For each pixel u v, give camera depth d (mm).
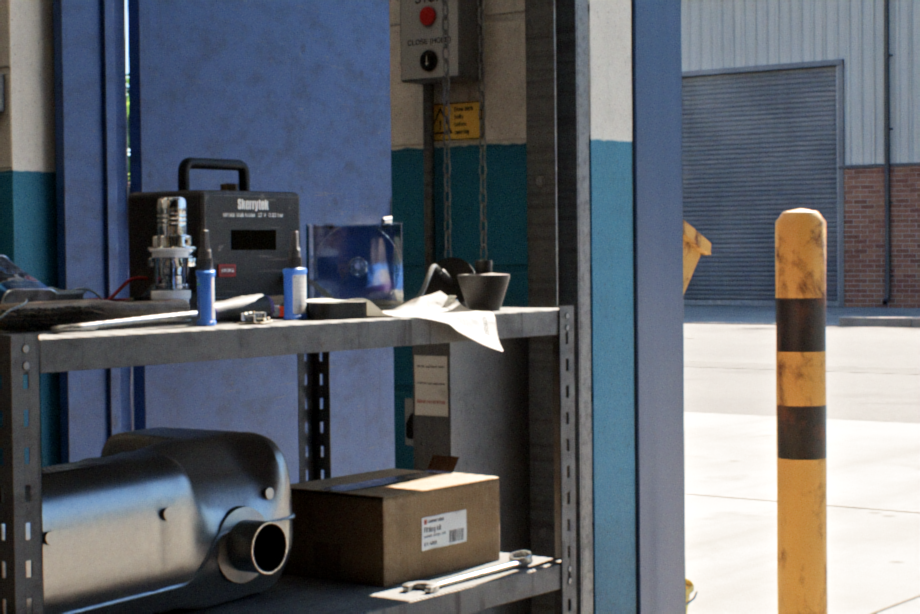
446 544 2549
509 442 3185
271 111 4677
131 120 4344
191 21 4452
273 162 4684
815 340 4114
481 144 3351
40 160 4210
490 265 2546
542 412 3152
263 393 4662
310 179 4795
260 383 4653
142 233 2566
